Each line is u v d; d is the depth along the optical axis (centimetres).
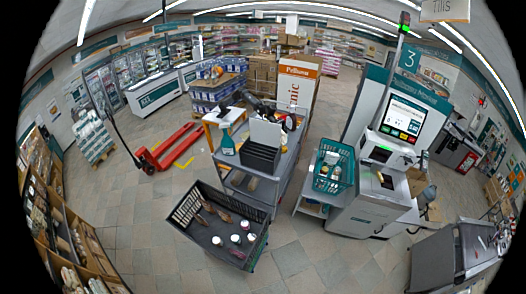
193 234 96.4
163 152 220.8
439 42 202.8
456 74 167.5
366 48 798.5
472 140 171.2
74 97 176.1
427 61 305.2
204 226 103.0
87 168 162.0
